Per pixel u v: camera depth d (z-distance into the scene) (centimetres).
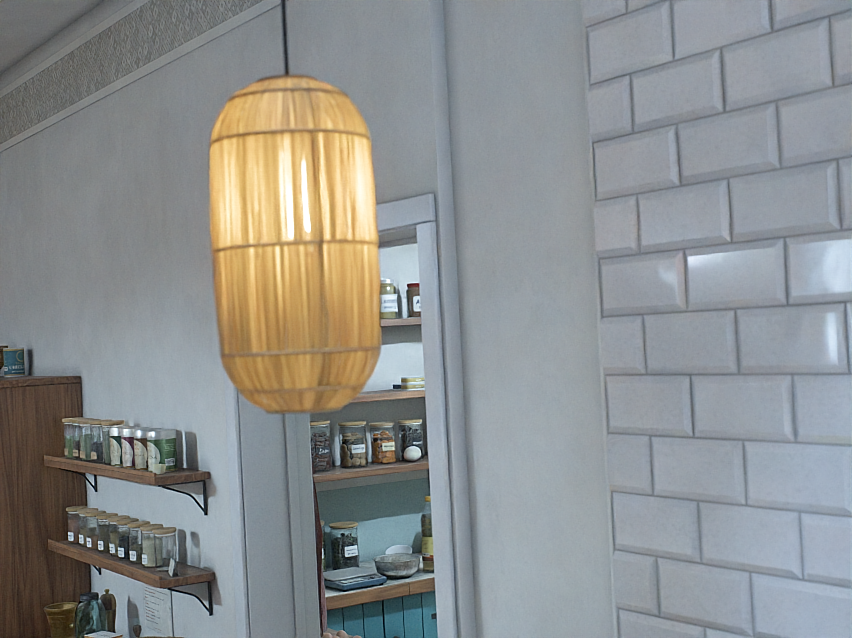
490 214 249.4
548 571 238.5
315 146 148.1
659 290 206.7
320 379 148.8
